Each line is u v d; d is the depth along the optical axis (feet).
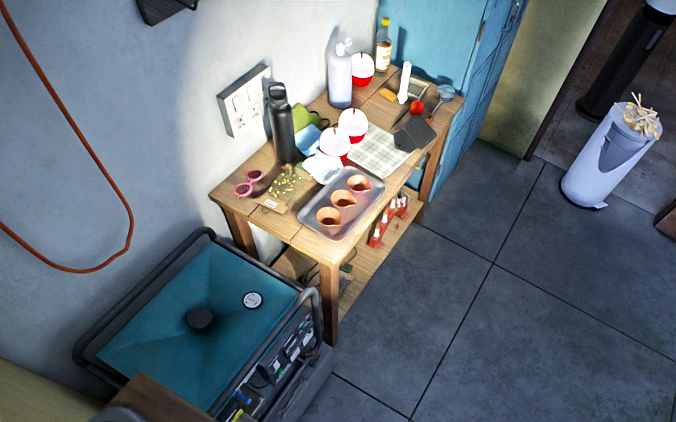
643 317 7.245
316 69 4.658
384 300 6.757
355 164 4.512
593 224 8.159
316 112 4.815
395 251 7.242
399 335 6.497
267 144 4.495
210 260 3.841
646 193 8.805
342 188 4.322
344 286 6.010
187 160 3.614
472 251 7.458
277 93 3.705
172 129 3.291
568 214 8.200
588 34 6.369
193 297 3.646
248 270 3.840
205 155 3.784
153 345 3.401
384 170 4.502
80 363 3.301
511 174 8.534
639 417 6.338
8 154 2.325
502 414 6.097
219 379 3.339
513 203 8.147
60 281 3.079
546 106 7.627
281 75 4.161
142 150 3.139
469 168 8.458
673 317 7.329
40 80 2.275
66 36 2.275
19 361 3.106
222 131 3.820
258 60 3.755
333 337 5.913
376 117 4.923
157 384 1.338
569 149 9.164
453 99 5.276
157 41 2.786
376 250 6.430
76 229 2.977
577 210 8.286
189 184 3.793
